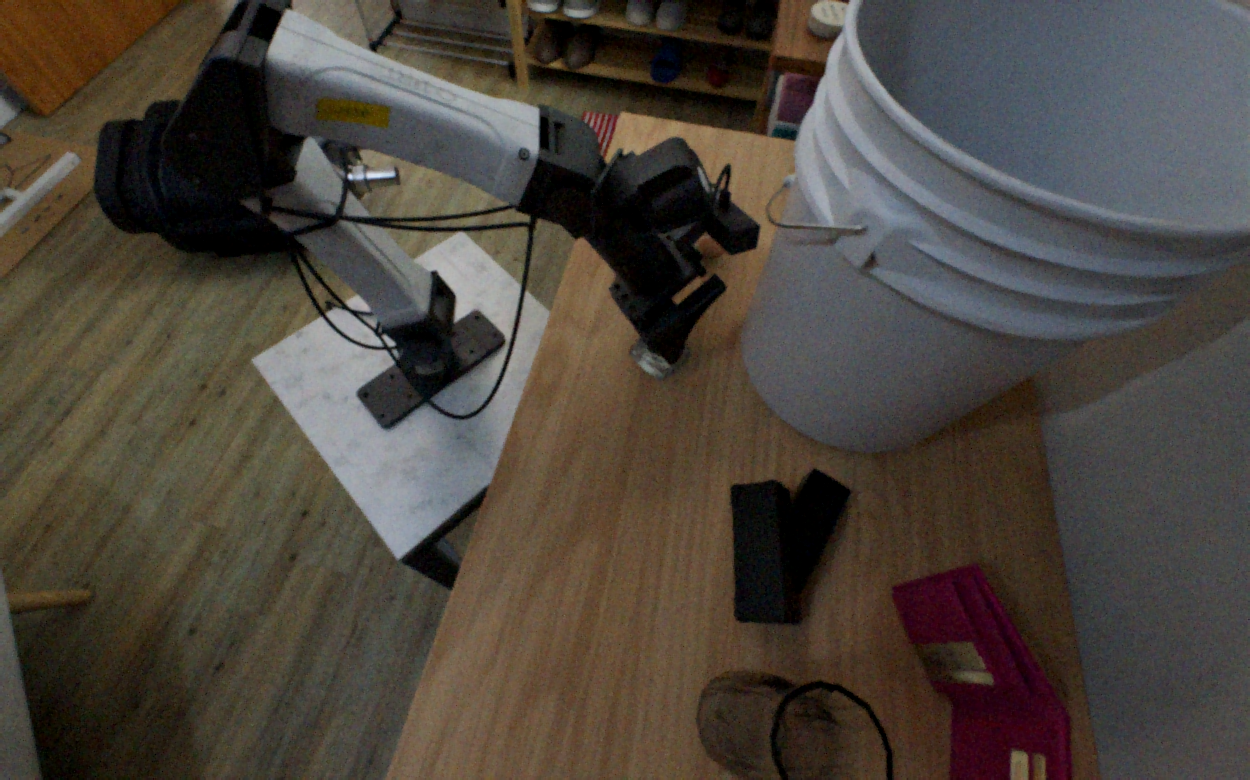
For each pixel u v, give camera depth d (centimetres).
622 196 44.6
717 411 62.1
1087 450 57.9
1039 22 44.3
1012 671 39.3
